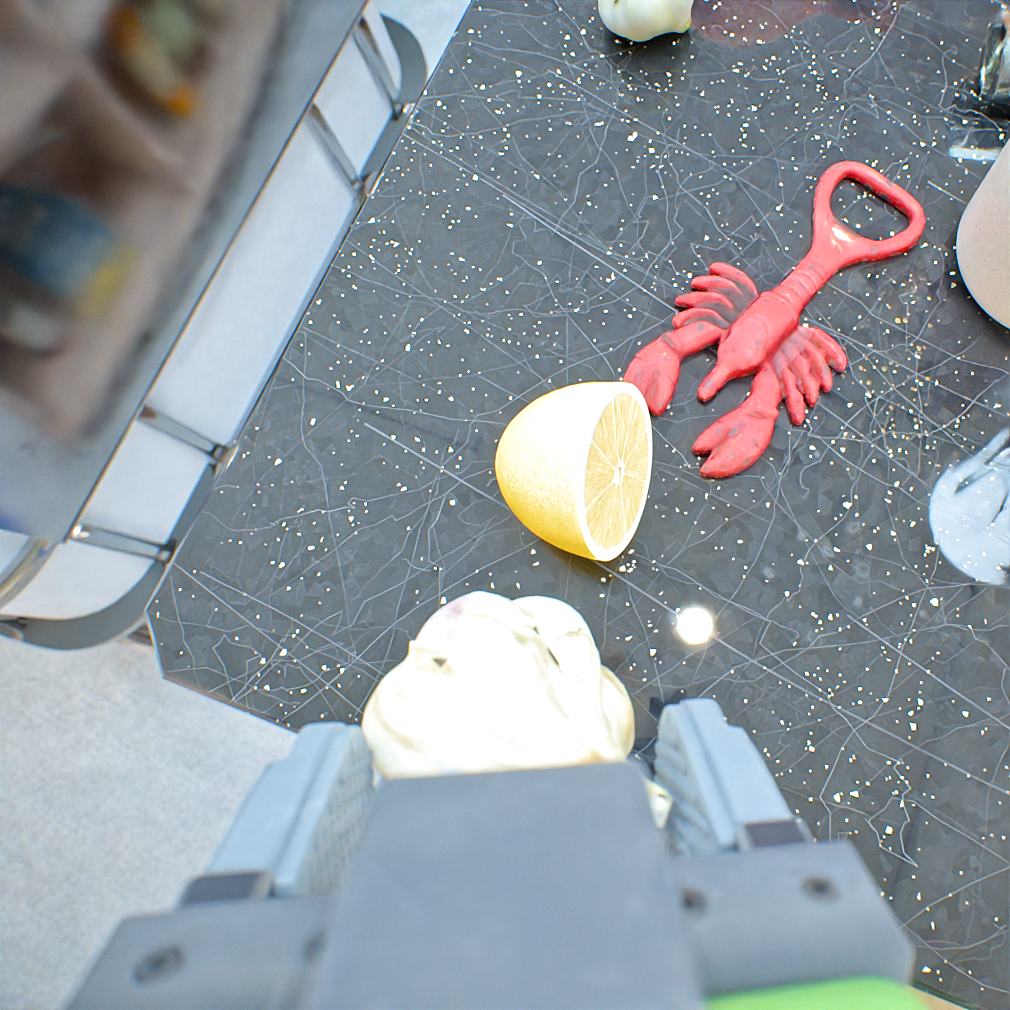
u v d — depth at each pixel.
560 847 0.074
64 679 1.248
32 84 0.600
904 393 0.304
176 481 0.952
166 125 0.729
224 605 0.283
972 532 0.289
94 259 0.701
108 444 0.788
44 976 1.137
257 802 0.121
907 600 0.283
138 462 0.881
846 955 0.089
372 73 1.063
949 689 0.274
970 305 0.314
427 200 0.328
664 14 0.320
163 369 0.824
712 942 0.090
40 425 0.704
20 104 0.596
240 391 1.013
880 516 0.291
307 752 0.135
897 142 0.334
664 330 0.312
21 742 1.223
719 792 0.129
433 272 0.319
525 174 0.331
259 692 0.275
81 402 0.738
